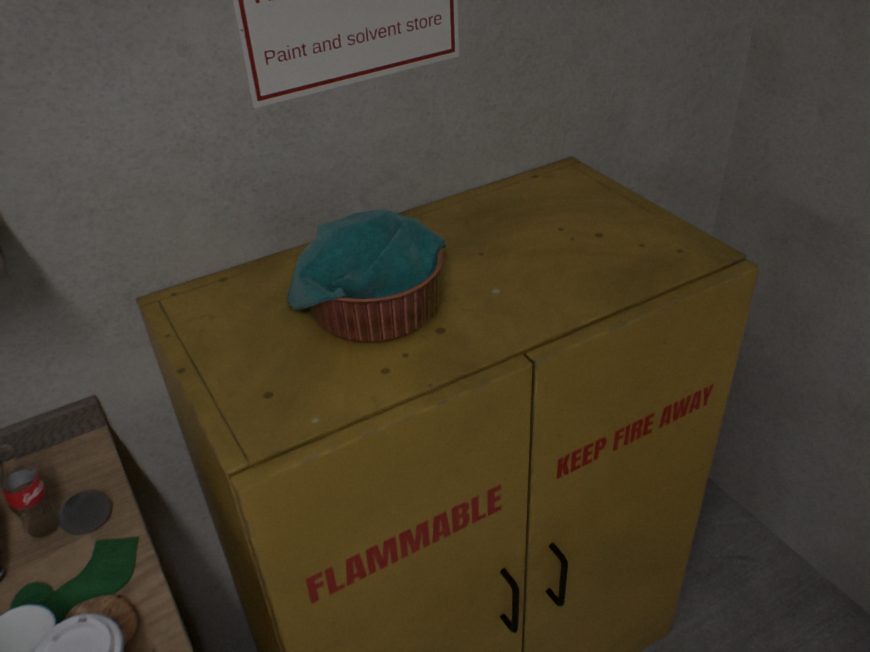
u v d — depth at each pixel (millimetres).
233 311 1244
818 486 1964
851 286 1678
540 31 1410
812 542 2051
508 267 1297
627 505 1470
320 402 1069
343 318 1140
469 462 1160
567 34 1442
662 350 1255
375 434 1029
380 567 1189
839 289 1706
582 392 1208
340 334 1164
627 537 1539
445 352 1136
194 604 1756
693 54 1621
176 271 1307
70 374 1311
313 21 1197
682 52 1604
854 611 1975
